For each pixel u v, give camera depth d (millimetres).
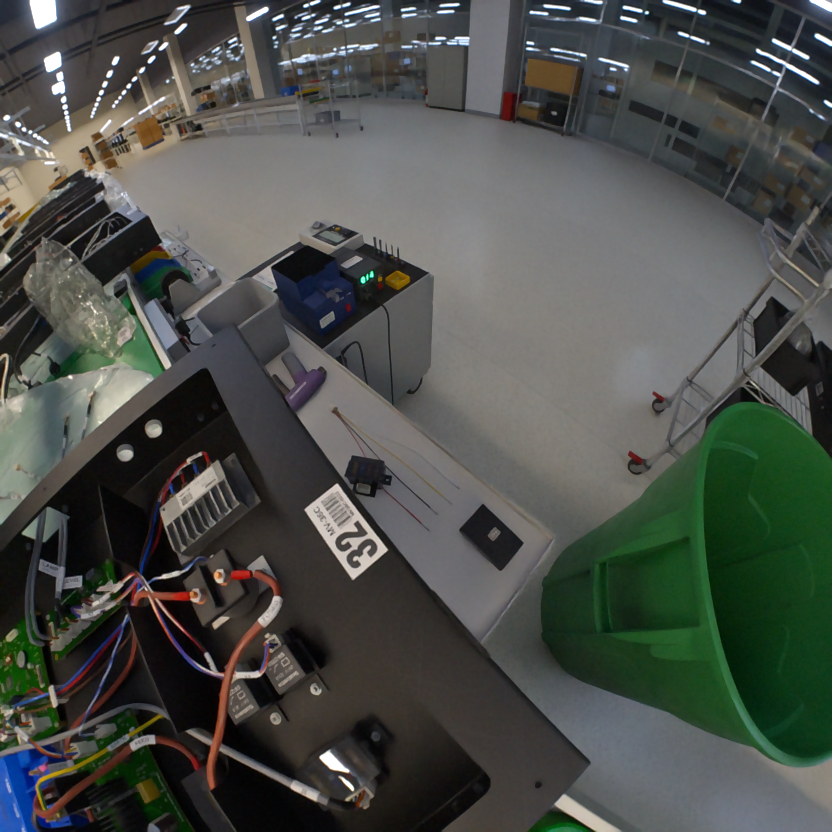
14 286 779
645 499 543
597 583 497
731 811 464
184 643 224
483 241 2069
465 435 1306
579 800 205
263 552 279
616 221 2412
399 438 570
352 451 560
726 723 238
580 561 736
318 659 231
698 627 285
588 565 676
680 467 460
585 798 234
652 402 1330
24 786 98
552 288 1794
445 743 199
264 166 3511
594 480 1189
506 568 457
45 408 386
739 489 573
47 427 363
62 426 365
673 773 614
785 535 476
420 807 172
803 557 412
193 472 320
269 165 3506
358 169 3024
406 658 155
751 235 2904
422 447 560
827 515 366
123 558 216
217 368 262
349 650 238
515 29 3472
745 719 199
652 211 2691
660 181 3510
